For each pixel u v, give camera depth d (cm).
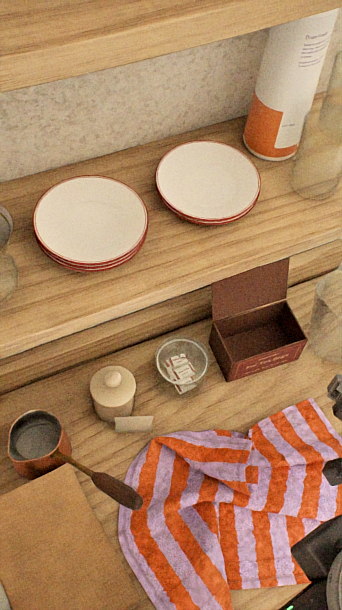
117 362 103.7
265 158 71.2
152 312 102.3
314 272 114.0
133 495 78.7
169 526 90.3
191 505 91.9
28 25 36.0
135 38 37.1
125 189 64.9
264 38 67.7
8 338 57.7
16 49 34.9
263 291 101.0
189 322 108.3
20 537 85.5
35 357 96.6
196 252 64.3
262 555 89.3
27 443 95.3
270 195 69.0
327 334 109.3
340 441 98.2
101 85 63.1
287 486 93.3
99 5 37.5
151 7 37.7
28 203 66.2
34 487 89.4
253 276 98.1
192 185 67.9
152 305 103.4
